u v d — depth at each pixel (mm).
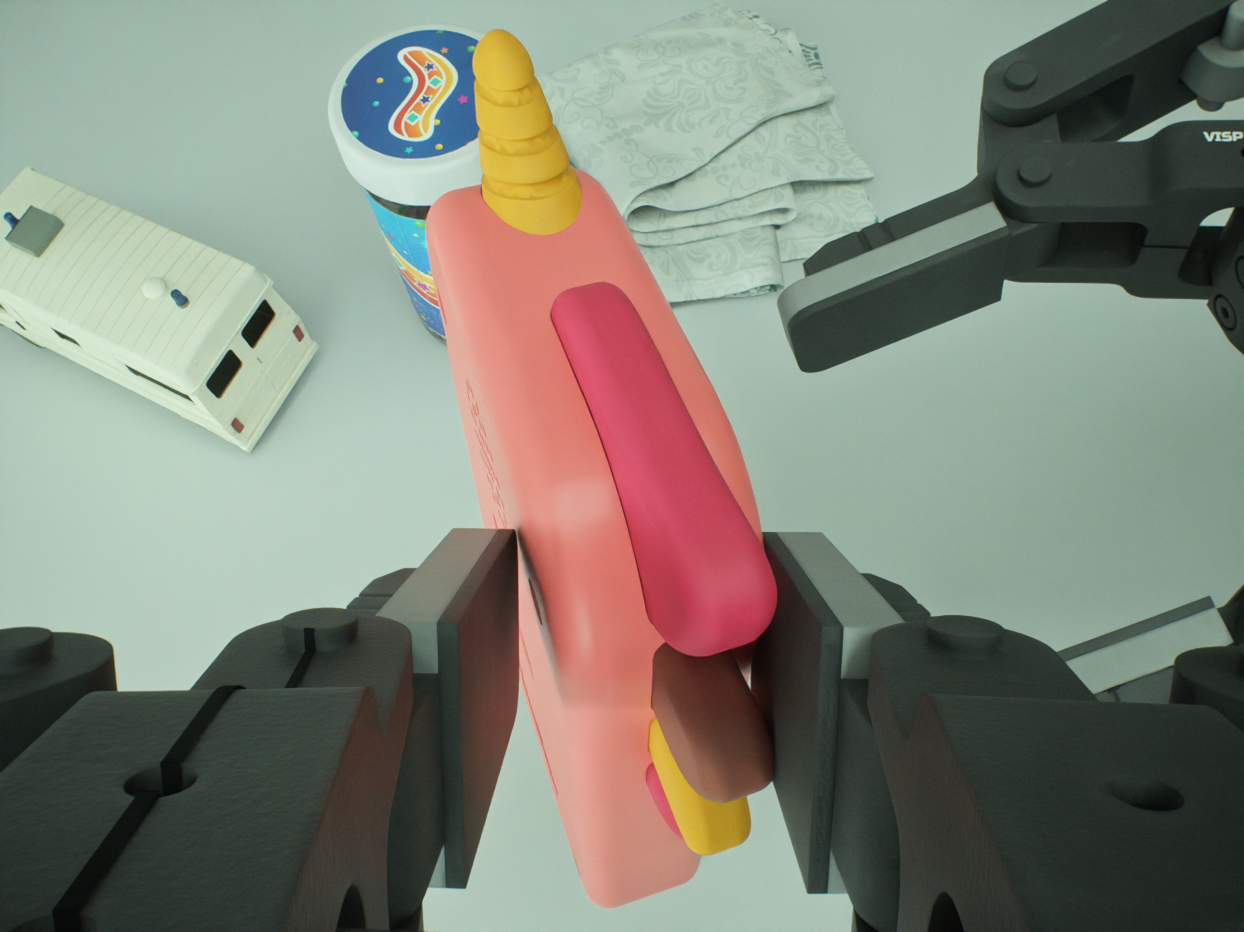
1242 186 129
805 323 151
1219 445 325
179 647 306
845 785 67
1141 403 331
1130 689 122
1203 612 119
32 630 57
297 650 59
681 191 347
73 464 330
